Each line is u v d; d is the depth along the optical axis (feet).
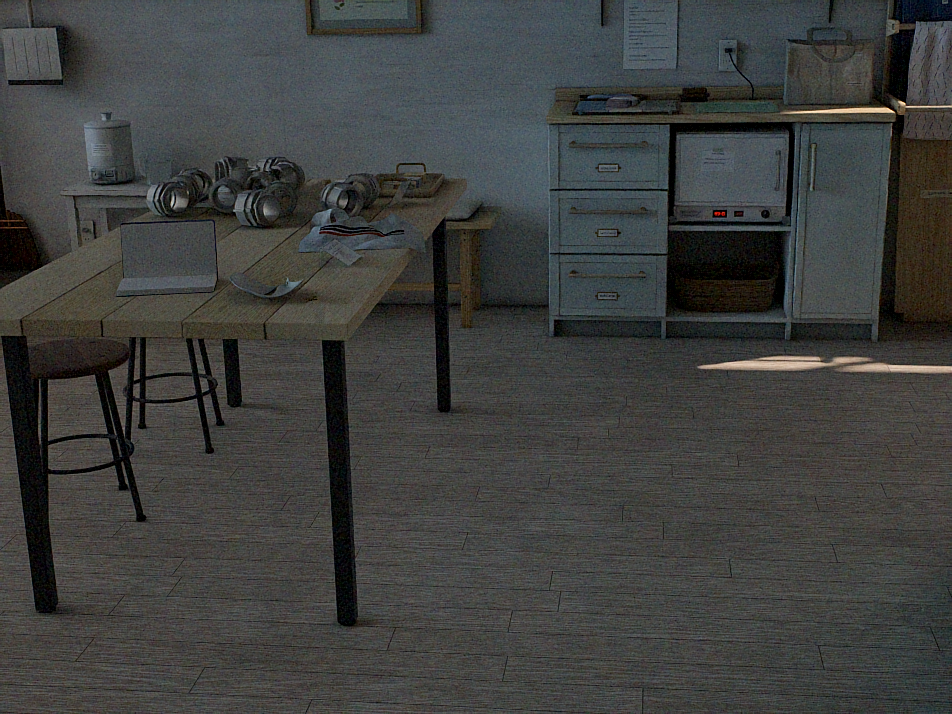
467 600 10.282
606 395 14.958
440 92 18.130
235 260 10.668
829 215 16.329
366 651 9.560
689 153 16.377
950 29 16.521
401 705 8.862
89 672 9.357
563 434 13.777
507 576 10.664
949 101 16.768
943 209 17.404
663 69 17.680
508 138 18.194
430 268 18.852
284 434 13.949
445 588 10.484
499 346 16.910
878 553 10.928
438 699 8.924
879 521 11.535
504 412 14.475
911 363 15.868
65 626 10.012
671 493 12.223
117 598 10.435
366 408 14.697
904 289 17.571
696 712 8.707
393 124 18.334
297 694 9.021
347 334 8.791
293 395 15.186
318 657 9.492
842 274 16.514
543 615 10.024
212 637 9.803
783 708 8.732
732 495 12.149
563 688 9.025
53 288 9.877
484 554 11.063
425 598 10.328
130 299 9.516
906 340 16.795
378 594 10.409
